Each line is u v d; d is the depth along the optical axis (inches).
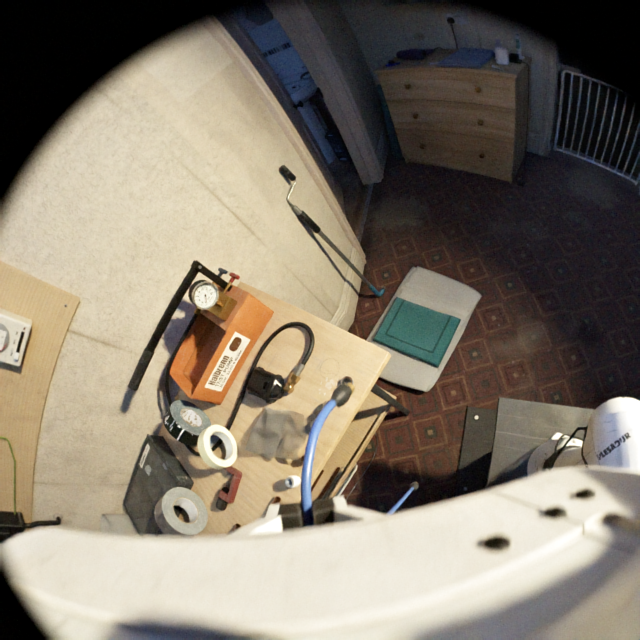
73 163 11.21
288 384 25.41
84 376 22.14
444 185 63.00
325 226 47.11
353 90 47.20
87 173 12.99
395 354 56.42
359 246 61.67
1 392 13.18
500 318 50.99
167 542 2.19
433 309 55.62
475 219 57.59
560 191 50.65
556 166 52.08
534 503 2.43
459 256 57.05
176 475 27.31
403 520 2.62
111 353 24.12
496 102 35.90
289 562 1.99
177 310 29.04
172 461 29.12
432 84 38.99
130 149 14.90
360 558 2.00
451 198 61.28
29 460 17.51
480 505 2.68
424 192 64.67
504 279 52.23
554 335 46.28
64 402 20.80
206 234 27.05
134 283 23.03
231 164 24.89
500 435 25.22
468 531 2.19
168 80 13.08
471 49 31.61
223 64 17.27
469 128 46.59
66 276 16.41
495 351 50.08
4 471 14.31
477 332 52.16
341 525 2.69
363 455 55.02
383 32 37.04
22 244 10.95
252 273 35.47
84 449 24.68
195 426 26.55
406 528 2.44
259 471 25.60
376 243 65.91
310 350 25.75
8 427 14.52
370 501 52.33
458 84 36.05
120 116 11.79
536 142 51.10
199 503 26.73
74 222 14.60
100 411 25.32
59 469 21.92
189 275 22.16
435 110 46.12
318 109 65.92
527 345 47.97
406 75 39.14
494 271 53.38
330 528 2.61
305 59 34.21
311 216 42.35
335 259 52.55
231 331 25.77
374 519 2.77
